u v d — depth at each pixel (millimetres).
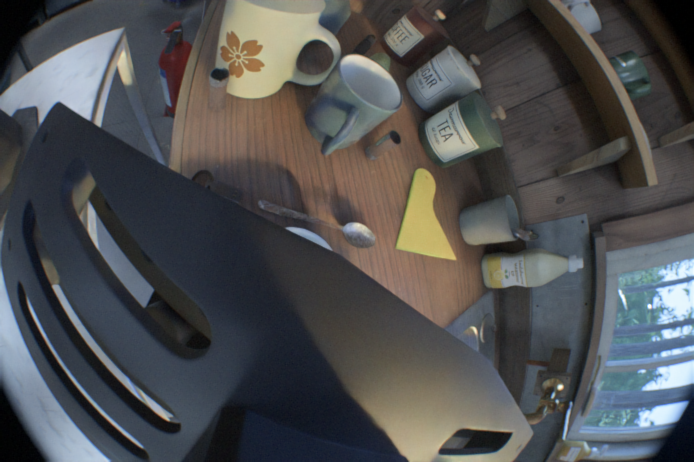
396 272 284
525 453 284
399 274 286
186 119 171
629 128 94
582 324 266
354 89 242
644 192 136
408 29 308
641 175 97
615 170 194
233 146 198
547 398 210
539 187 360
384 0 363
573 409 188
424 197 334
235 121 201
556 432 230
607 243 221
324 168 251
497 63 361
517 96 351
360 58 192
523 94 336
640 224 147
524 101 340
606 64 84
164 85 445
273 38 138
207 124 184
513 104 366
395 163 317
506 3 227
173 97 507
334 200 252
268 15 111
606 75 93
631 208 170
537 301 376
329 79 183
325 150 208
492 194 453
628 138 106
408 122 357
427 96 362
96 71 111
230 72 169
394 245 289
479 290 402
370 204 278
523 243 397
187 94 172
